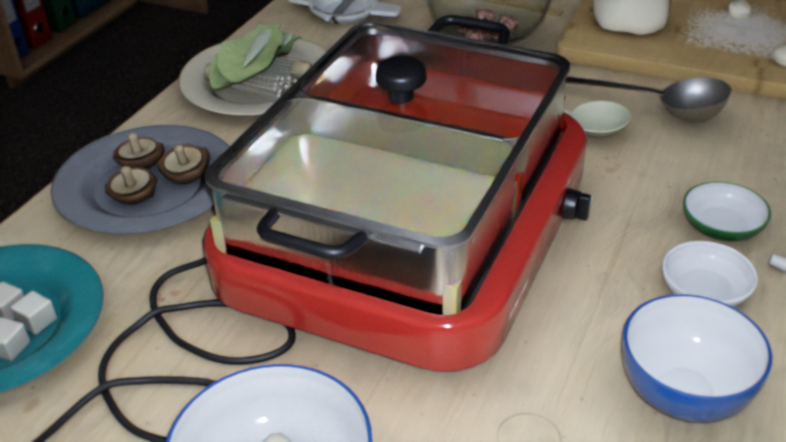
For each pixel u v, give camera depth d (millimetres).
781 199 971
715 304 769
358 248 714
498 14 1324
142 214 970
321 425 724
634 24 1206
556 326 833
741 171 1011
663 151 1045
